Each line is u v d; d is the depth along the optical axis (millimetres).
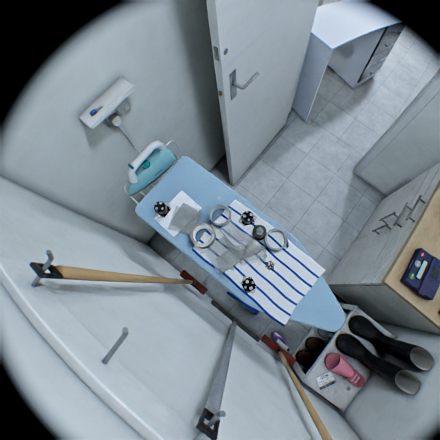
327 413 1053
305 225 1936
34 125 645
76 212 1055
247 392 656
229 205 1043
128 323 525
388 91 2195
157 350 512
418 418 802
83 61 641
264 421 552
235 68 942
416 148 1403
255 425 503
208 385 533
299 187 1995
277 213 1954
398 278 969
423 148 1365
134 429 270
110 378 300
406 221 1190
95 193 1088
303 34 1207
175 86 1061
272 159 2040
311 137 2082
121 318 521
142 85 907
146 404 306
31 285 335
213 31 726
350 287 1380
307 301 972
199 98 1267
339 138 2083
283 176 2012
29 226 541
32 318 292
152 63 869
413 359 1050
